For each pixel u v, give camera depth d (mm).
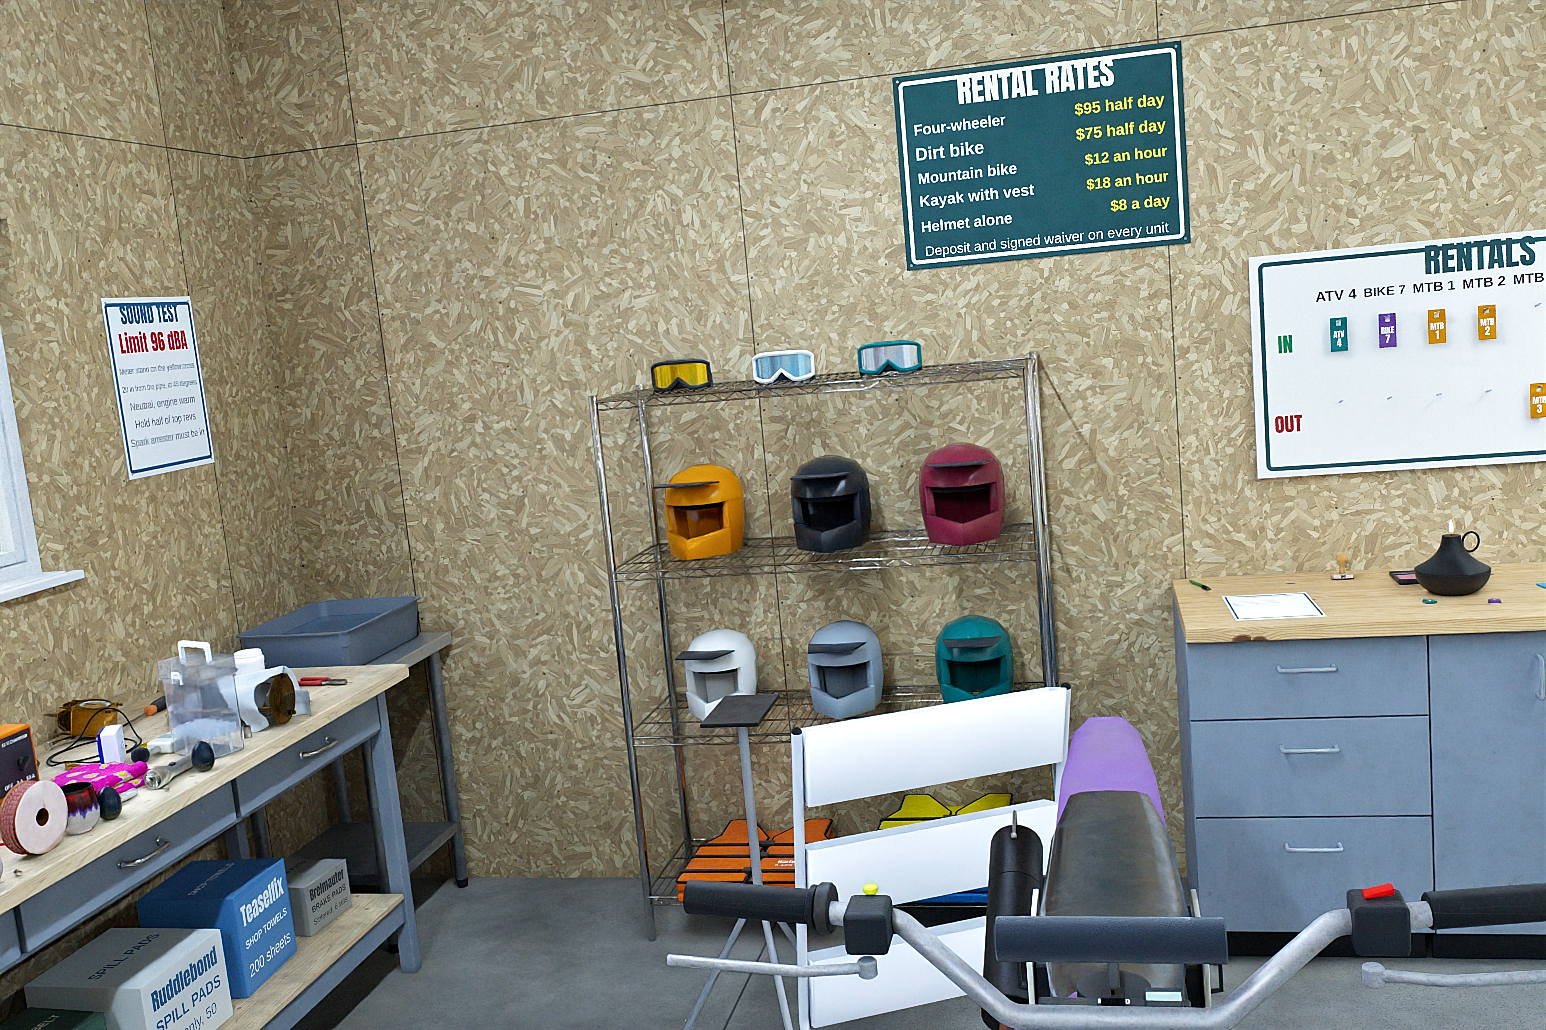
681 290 4357
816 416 4330
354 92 4482
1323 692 3554
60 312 3741
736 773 4574
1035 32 4016
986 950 2291
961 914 4201
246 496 4507
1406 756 3535
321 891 3920
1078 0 3978
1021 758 3333
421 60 4418
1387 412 3960
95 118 3918
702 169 4283
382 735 4045
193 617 4211
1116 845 2004
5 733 3107
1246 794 3636
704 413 4404
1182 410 4095
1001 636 4022
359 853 4502
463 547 4654
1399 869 3583
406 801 4852
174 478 4162
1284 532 4089
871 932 1295
